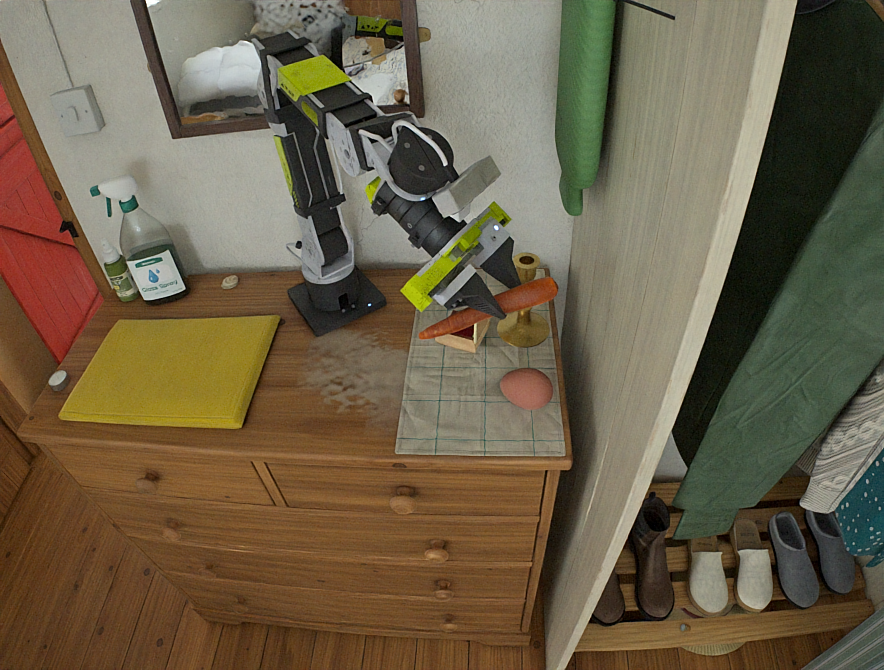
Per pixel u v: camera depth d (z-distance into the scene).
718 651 1.281
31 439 0.821
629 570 1.342
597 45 0.563
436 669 1.327
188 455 0.796
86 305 2.197
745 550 1.266
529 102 0.857
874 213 0.395
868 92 0.365
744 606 1.208
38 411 0.852
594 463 0.791
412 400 0.829
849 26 0.371
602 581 0.746
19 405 1.818
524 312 0.887
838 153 0.427
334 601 1.215
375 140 0.600
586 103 0.612
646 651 1.313
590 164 0.665
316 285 0.935
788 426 0.584
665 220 0.460
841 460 0.614
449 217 0.605
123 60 0.824
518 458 0.745
